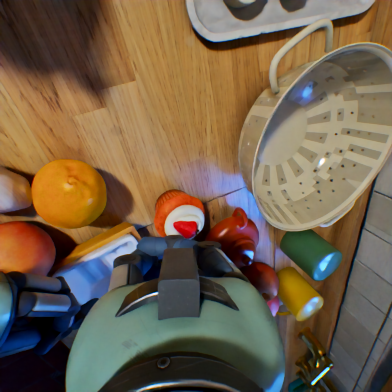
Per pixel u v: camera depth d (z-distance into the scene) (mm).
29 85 242
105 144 296
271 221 318
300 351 915
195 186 377
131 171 326
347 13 321
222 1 270
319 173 409
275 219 333
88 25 238
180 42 276
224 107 334
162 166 340
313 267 458
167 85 292
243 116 352
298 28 321
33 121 257
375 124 344
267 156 389
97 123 282
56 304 213
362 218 543
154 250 192
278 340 97
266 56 322
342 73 317
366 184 364
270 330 96
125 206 347
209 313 87
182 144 336
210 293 94
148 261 189
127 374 62
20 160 270
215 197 403
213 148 358
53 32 231
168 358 63
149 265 190
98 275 355
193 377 58
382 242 507
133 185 336
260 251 522
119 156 310
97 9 235
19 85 240
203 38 283
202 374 59
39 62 237
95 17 237
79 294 334
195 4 258
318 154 409
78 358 86
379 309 588
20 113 250
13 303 180
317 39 339
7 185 238
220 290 100
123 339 80
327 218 367
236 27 282
